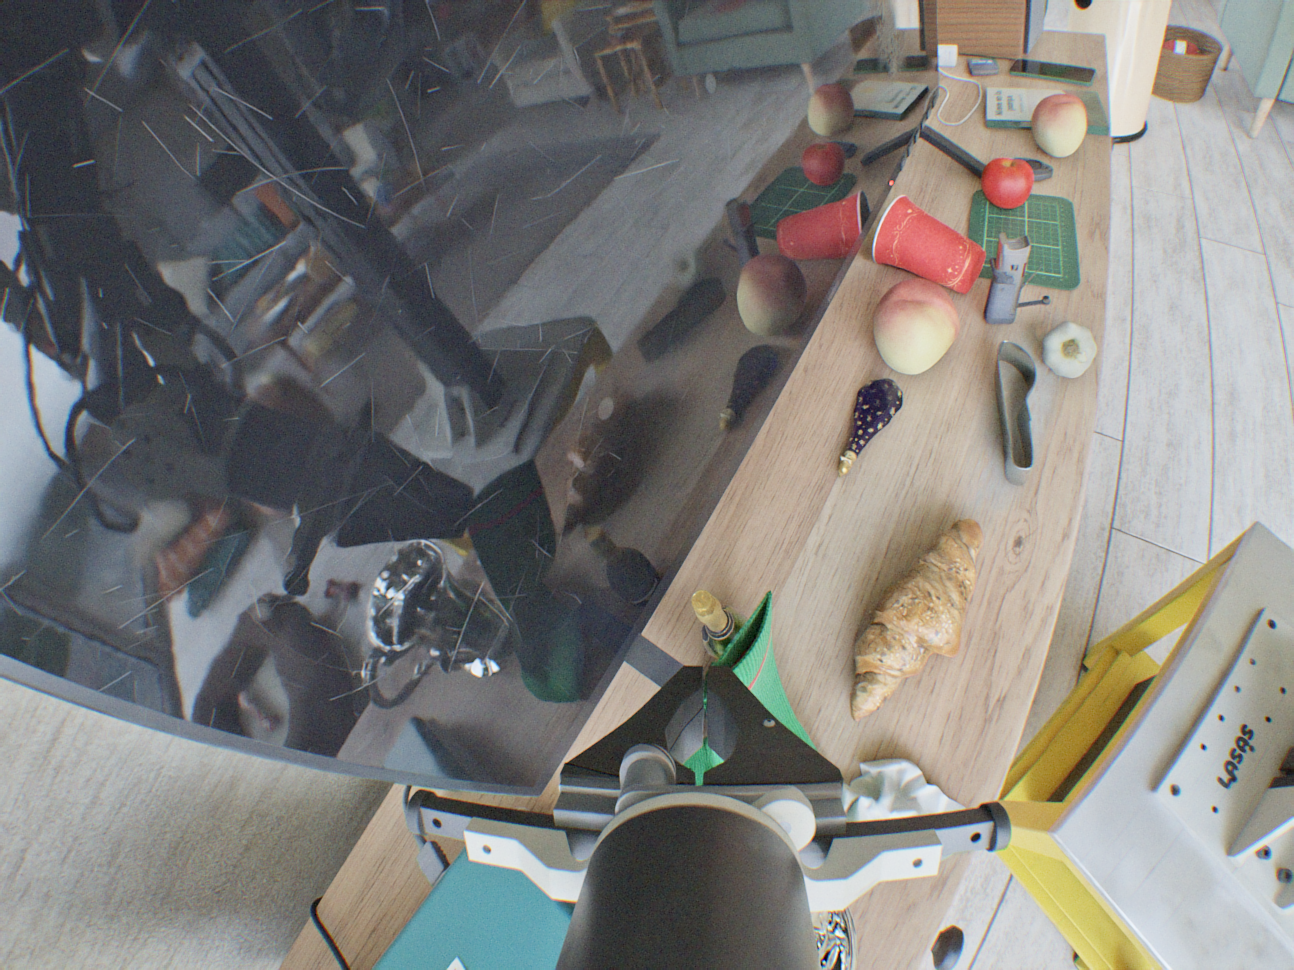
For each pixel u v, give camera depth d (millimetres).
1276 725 233
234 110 94
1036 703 673
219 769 350
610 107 193
